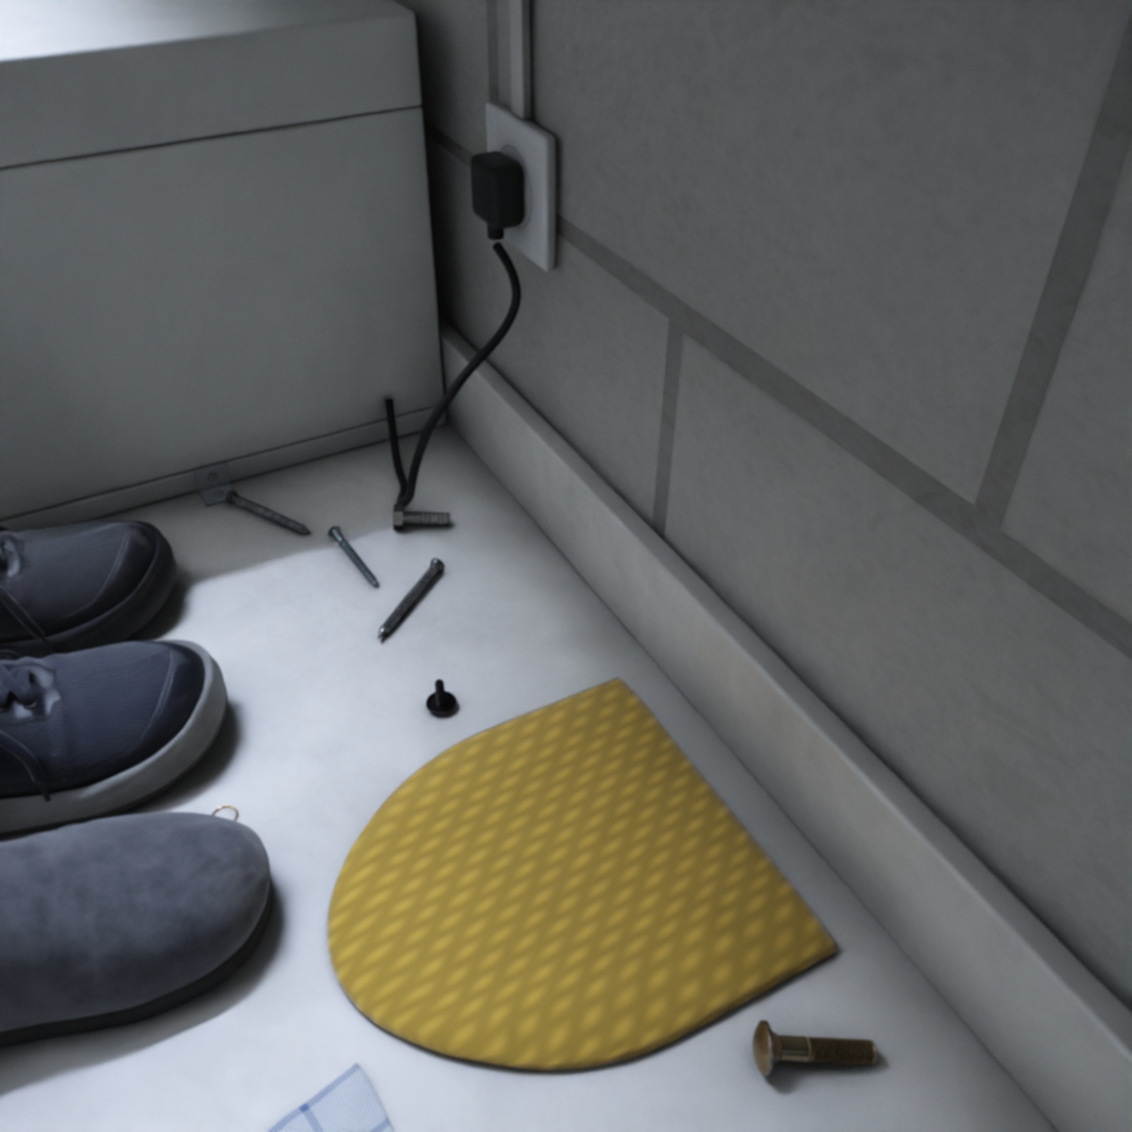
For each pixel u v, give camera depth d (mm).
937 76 373
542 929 526
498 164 647
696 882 546
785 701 553
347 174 739
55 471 761
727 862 556
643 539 653
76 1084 475
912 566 465
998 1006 470
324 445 857
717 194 507
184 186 692
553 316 709
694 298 552
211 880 501
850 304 449
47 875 482
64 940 467
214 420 798
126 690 586
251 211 722
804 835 579
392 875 549
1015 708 435
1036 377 376
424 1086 475
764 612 585
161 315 733
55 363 717
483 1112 466
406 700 657
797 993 510
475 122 726
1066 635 399
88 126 645
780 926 527
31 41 634
